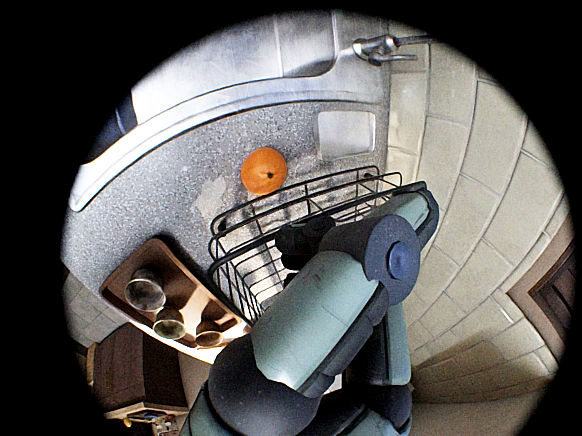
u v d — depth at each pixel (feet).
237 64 0.478
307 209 0.939
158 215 0.501
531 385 0.356
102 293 0.396
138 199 0.402
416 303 1.337
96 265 0.362
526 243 0.392
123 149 0.243
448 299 0.992
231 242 0.810
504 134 0.274
